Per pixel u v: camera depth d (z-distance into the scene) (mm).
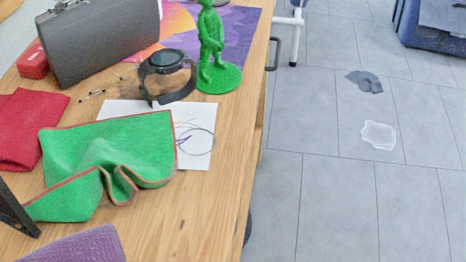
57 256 327
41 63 605
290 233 1292
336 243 1256
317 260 1215
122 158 476
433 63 2010
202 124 537
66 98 565
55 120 527
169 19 745
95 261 335
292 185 1436
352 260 1206
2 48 631
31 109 538
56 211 408
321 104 1751
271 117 1693
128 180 406
